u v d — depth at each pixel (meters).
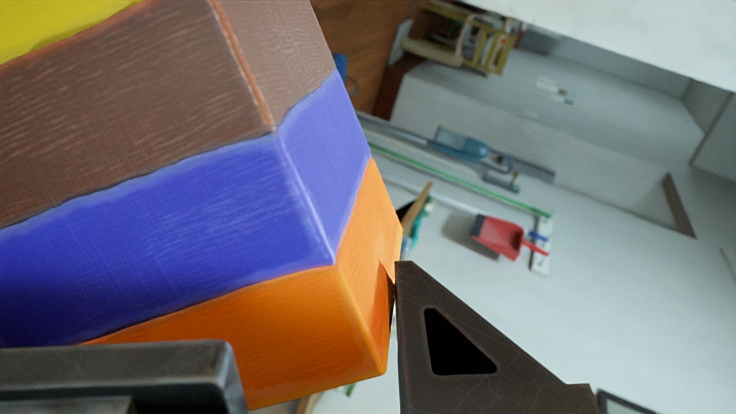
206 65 0.089
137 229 0.101
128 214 0.100
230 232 0.099
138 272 0.104
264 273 0.101
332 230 0.104
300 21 0.133
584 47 7.289
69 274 0.105
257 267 0.101
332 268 0.100
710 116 5.825
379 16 3.967
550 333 2.092
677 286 2.692
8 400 0.075
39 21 0.090
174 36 0.088
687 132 5.625
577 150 4.451
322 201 0.104
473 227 2.462
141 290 0.105
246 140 0.093
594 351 2.069
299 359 0.107
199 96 0.091
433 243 2.429
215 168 0.095
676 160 4.619
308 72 0.125
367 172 0.150
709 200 3.949
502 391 0.100
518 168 4.554
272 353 0.107
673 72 7.083
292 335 0.105
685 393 1.998
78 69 0.092
